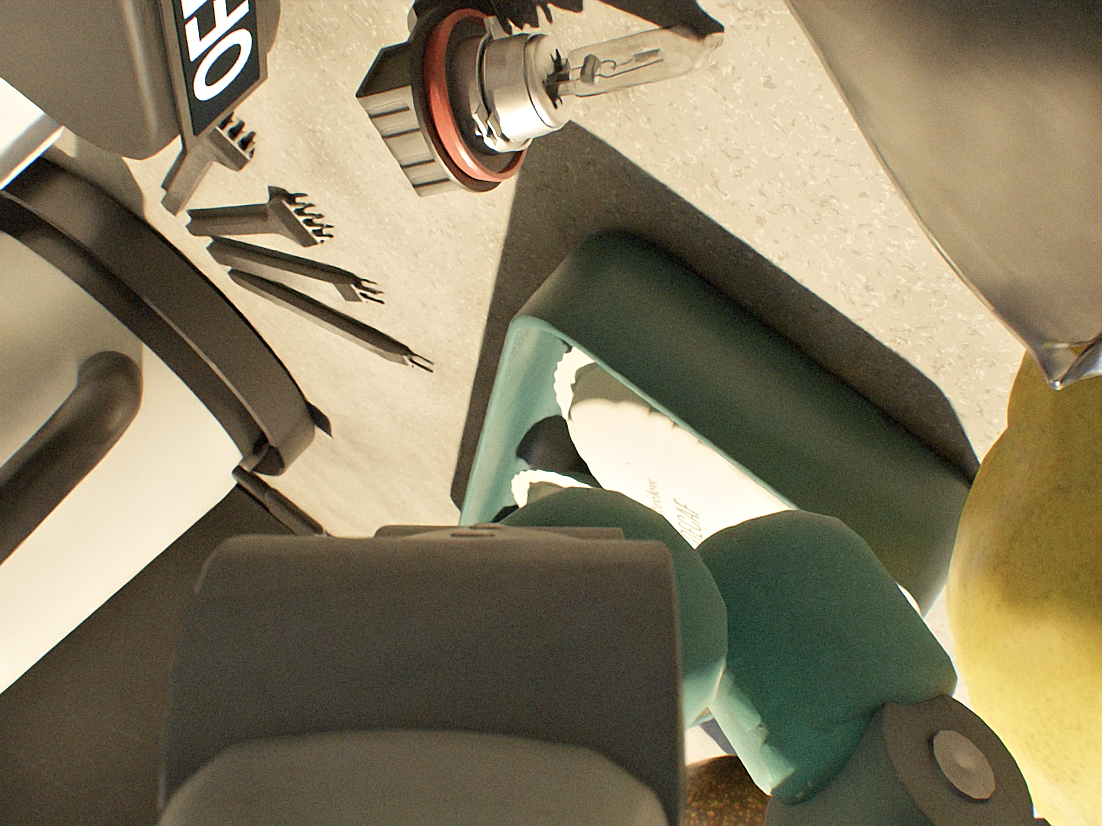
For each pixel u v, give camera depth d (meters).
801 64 0.193
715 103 0.213
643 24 0.209
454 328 0.366
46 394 0.474
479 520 0.434
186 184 0.405
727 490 0.267
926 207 0.125
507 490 0.433
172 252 0.483
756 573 0.112
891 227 0.209
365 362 0.444
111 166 0.457
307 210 0.368
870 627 0.109
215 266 0.470
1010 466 0.159
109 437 0.428
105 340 0.481
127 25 0.223
